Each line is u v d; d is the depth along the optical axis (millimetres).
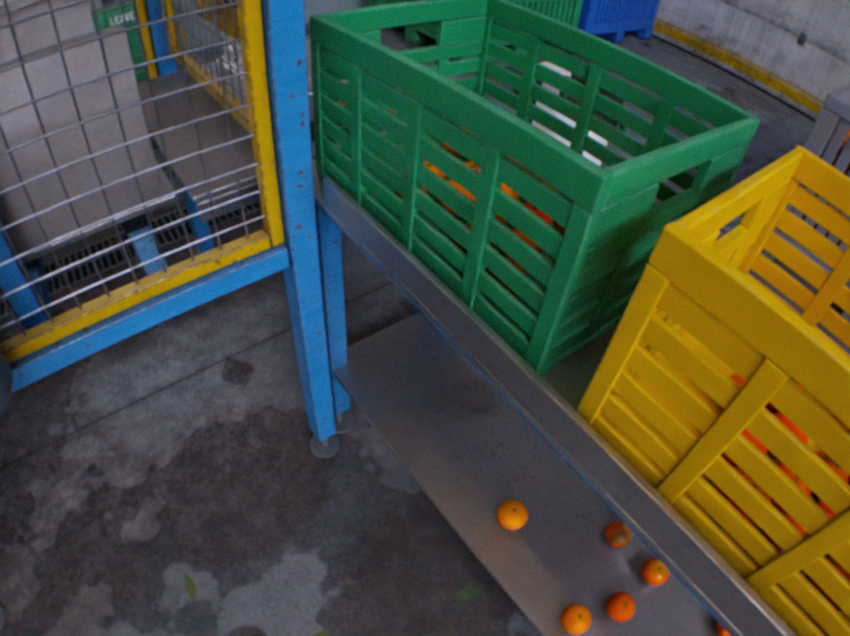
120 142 671
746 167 2597
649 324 408
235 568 1090
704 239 404
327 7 3658
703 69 3783
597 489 503
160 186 758
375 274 1762
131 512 1147
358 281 1734
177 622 990
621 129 720
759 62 3533
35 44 862
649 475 477
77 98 590
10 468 1173
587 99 729
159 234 1846
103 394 1364
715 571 399
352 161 721
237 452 1289
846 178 467
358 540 1163
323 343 1018
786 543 362
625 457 497
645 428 461
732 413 366
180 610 1009
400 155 621
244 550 1121
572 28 691
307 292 900
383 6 693
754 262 611
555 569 898
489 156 490
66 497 1146
